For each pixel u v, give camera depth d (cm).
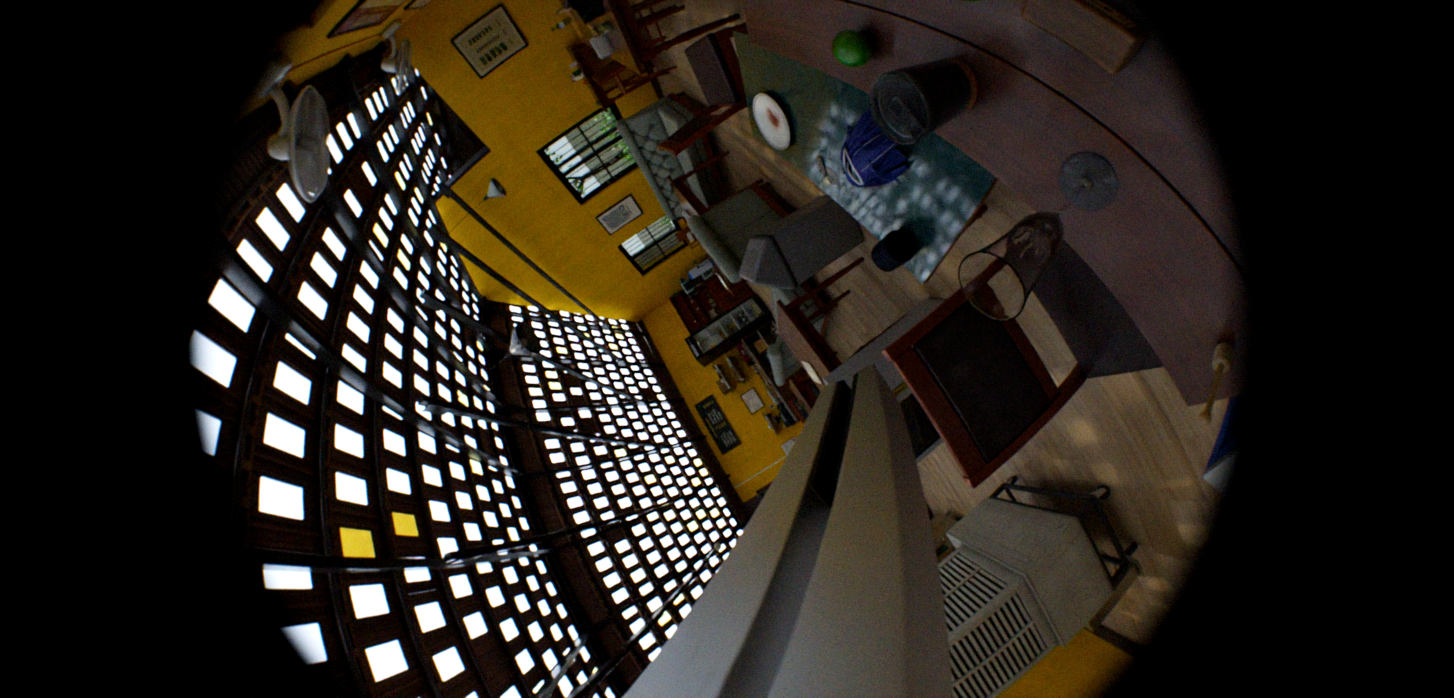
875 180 78.3
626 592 310.1
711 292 721.1
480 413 187.1
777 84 96.7
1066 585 65.3
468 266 397.2
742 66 105.9
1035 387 53.1
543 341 519.0
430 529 120.5
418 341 202.8
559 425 427.4
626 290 668.1
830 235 183.2
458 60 197.1
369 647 43.4
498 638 119.5
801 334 191.9
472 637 102.2
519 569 202.6
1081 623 54.3
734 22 145.2
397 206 189.6
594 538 340.4
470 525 173.4
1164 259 13.2
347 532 66.4
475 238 372.5
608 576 313.1
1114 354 38.2
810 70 77.8
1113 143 13.7
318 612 33.2
